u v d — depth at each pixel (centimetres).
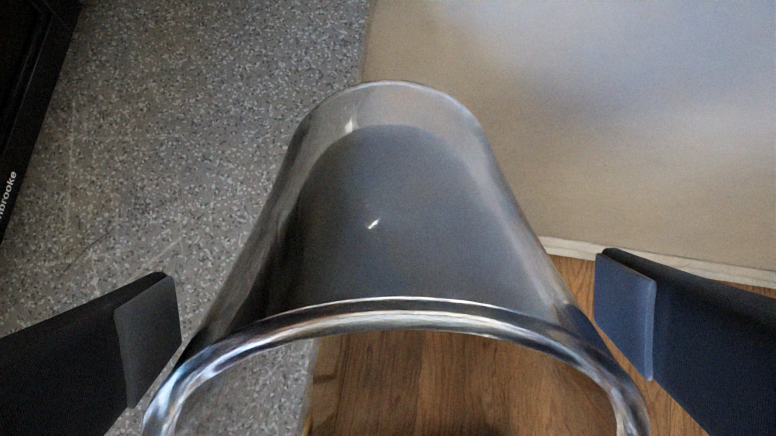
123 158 45.1
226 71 47.1
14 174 41.2
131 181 44.6
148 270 42.8
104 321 7.8
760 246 111.9
